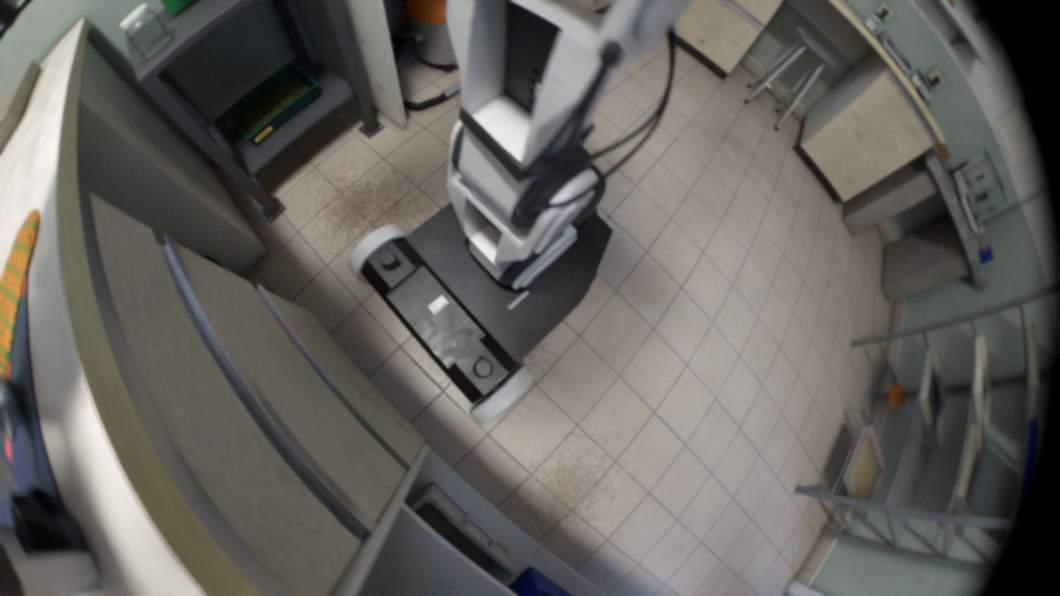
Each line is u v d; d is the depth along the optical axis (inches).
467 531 25.47
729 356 39.09
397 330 39.85
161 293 10.92
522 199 14.89
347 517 11.89
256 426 11.07
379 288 33.26
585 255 35.07
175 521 3.92
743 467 35.12
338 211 43.54
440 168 45.13
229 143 37.13
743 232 43.82
